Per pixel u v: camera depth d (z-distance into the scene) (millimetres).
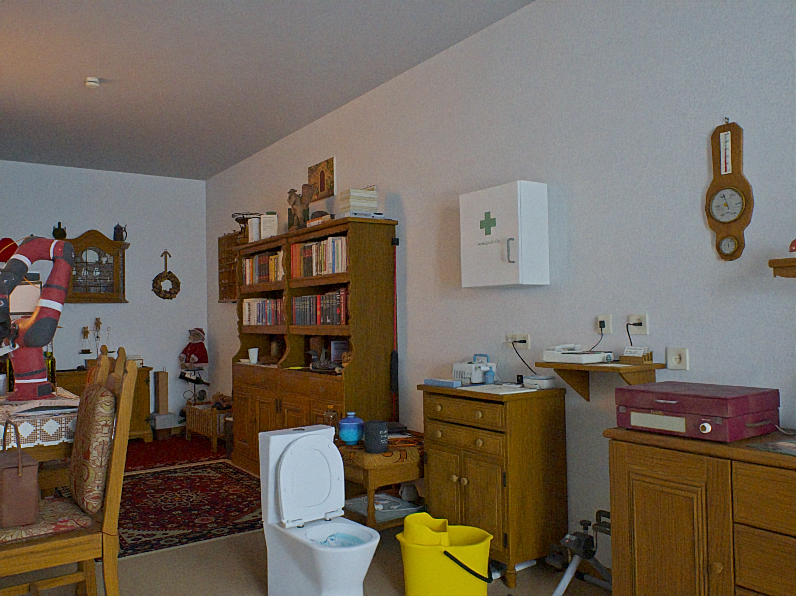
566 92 2938
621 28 2701
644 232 2616
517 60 3186
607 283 2762
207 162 6123
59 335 6112
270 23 3274
